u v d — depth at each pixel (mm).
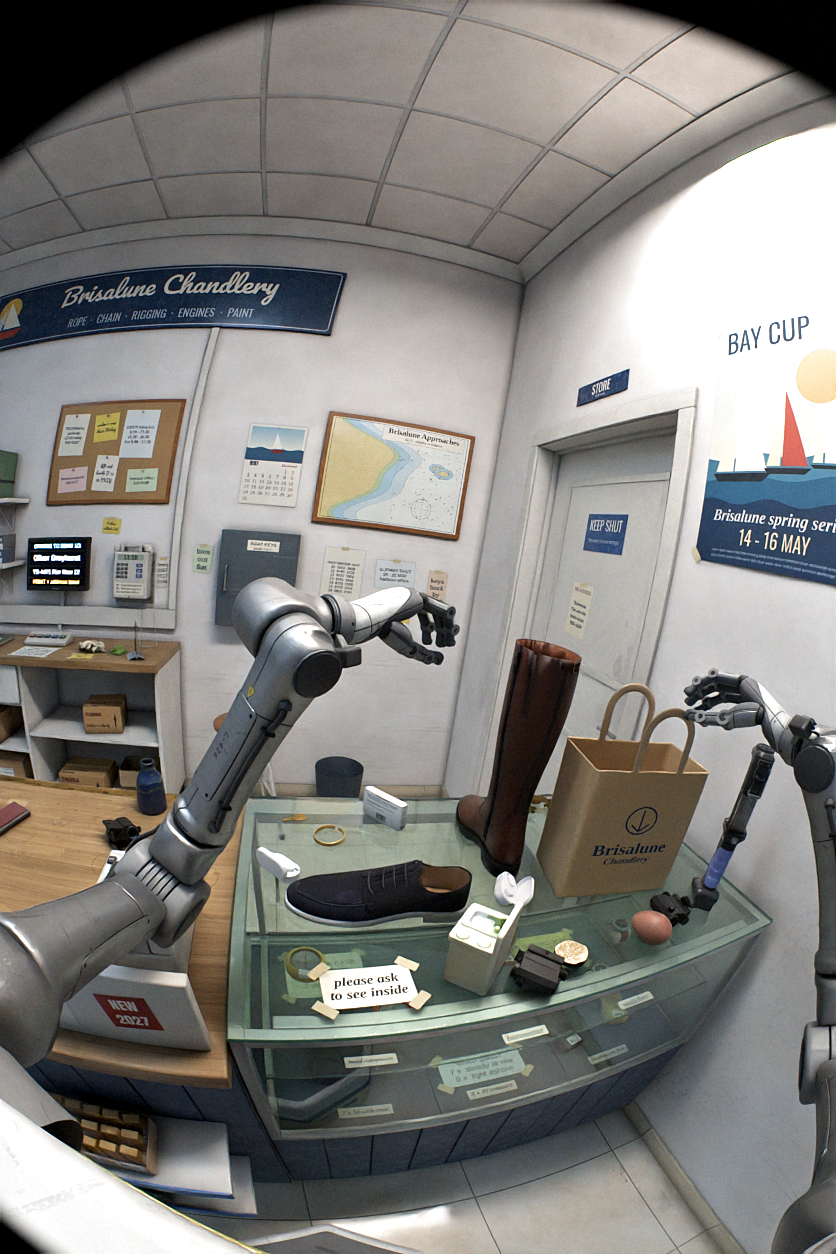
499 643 2247
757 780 715
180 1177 339
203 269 1533
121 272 1347
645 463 1437
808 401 714
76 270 1218
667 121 608
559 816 850
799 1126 512
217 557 2148
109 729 1889
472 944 561
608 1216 655
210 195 1156
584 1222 644
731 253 786
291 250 1661
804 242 552
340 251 1746
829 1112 170
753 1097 665
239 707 415
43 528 1737
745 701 557
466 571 2590
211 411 1886
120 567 1905
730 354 902
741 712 535
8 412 1405
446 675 2751
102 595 1984
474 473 2422
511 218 1517
